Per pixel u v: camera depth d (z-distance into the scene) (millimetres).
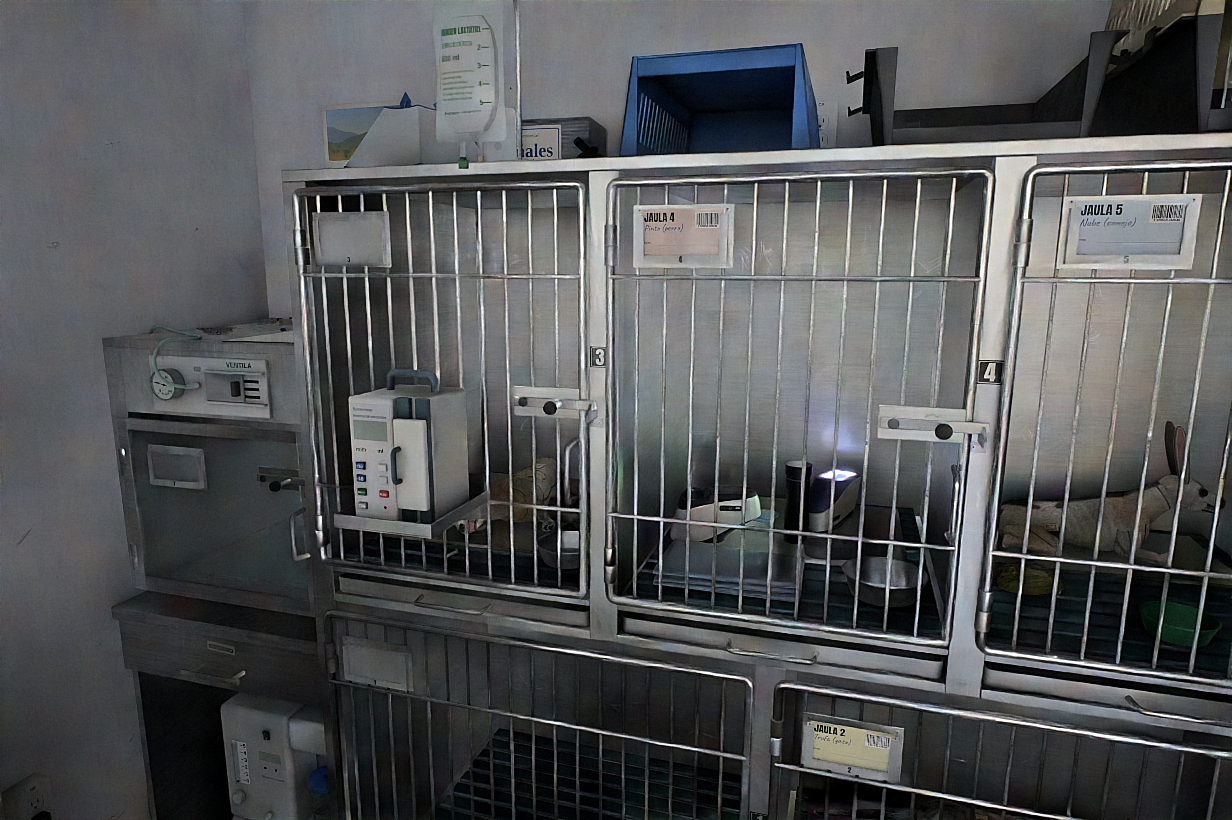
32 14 1569
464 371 1987
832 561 1465
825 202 1734
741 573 1216
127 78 1779
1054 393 1667
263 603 1652
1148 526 1467
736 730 2041
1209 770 1592
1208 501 1440
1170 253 954
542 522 1672
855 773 1199
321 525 1441
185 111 1937
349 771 1569
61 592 1702
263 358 1556
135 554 1736
